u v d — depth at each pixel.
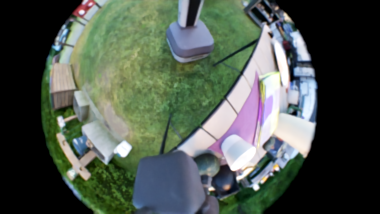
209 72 0.773
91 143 0.500
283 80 0.096
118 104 0.800
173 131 0.894
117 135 0.912
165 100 0.812
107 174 0.566
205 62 0.741
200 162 0.113
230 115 0.126
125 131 0.897
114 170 0.762
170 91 0.806
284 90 0.119
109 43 0.616
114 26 0.549
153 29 0.642
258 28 0.528
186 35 0.460
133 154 0.996
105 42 0.606
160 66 0.751
